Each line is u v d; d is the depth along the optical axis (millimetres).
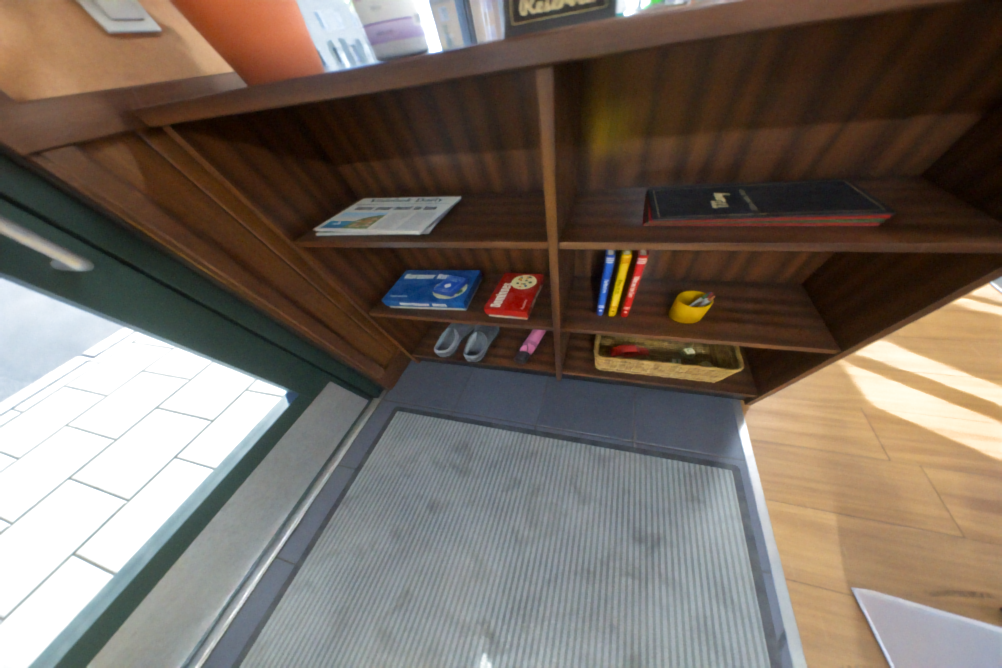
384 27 340
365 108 599
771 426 878
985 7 351
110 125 429
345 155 704
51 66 390
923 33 377
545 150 373
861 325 573
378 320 967
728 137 517
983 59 385
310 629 689
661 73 461
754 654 576
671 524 739
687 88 471
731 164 553
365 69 328
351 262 828
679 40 259
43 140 381
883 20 374
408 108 583
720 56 432
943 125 448
